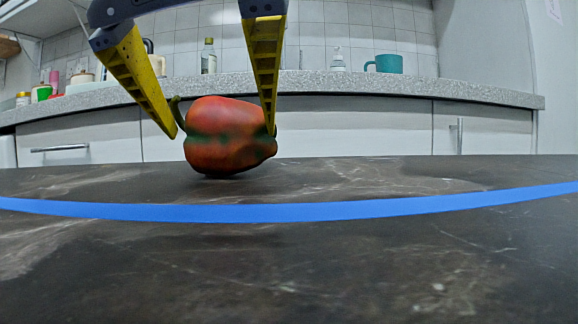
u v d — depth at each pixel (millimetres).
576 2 532
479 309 63
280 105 541
